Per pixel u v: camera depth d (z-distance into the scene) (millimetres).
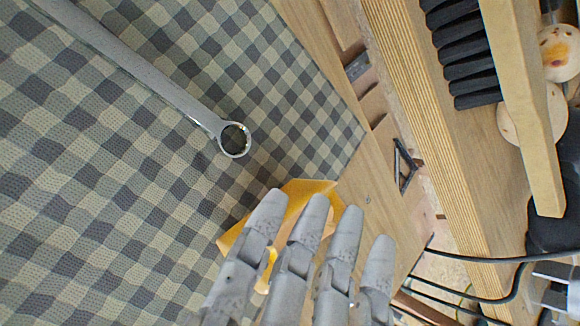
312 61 255
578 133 376
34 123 150
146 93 180
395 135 1050
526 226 413
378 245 135
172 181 190
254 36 222
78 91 160
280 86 236
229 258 97
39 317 153
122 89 172
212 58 203
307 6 251
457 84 270
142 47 178
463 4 226
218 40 205
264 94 228
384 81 1563
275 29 232
